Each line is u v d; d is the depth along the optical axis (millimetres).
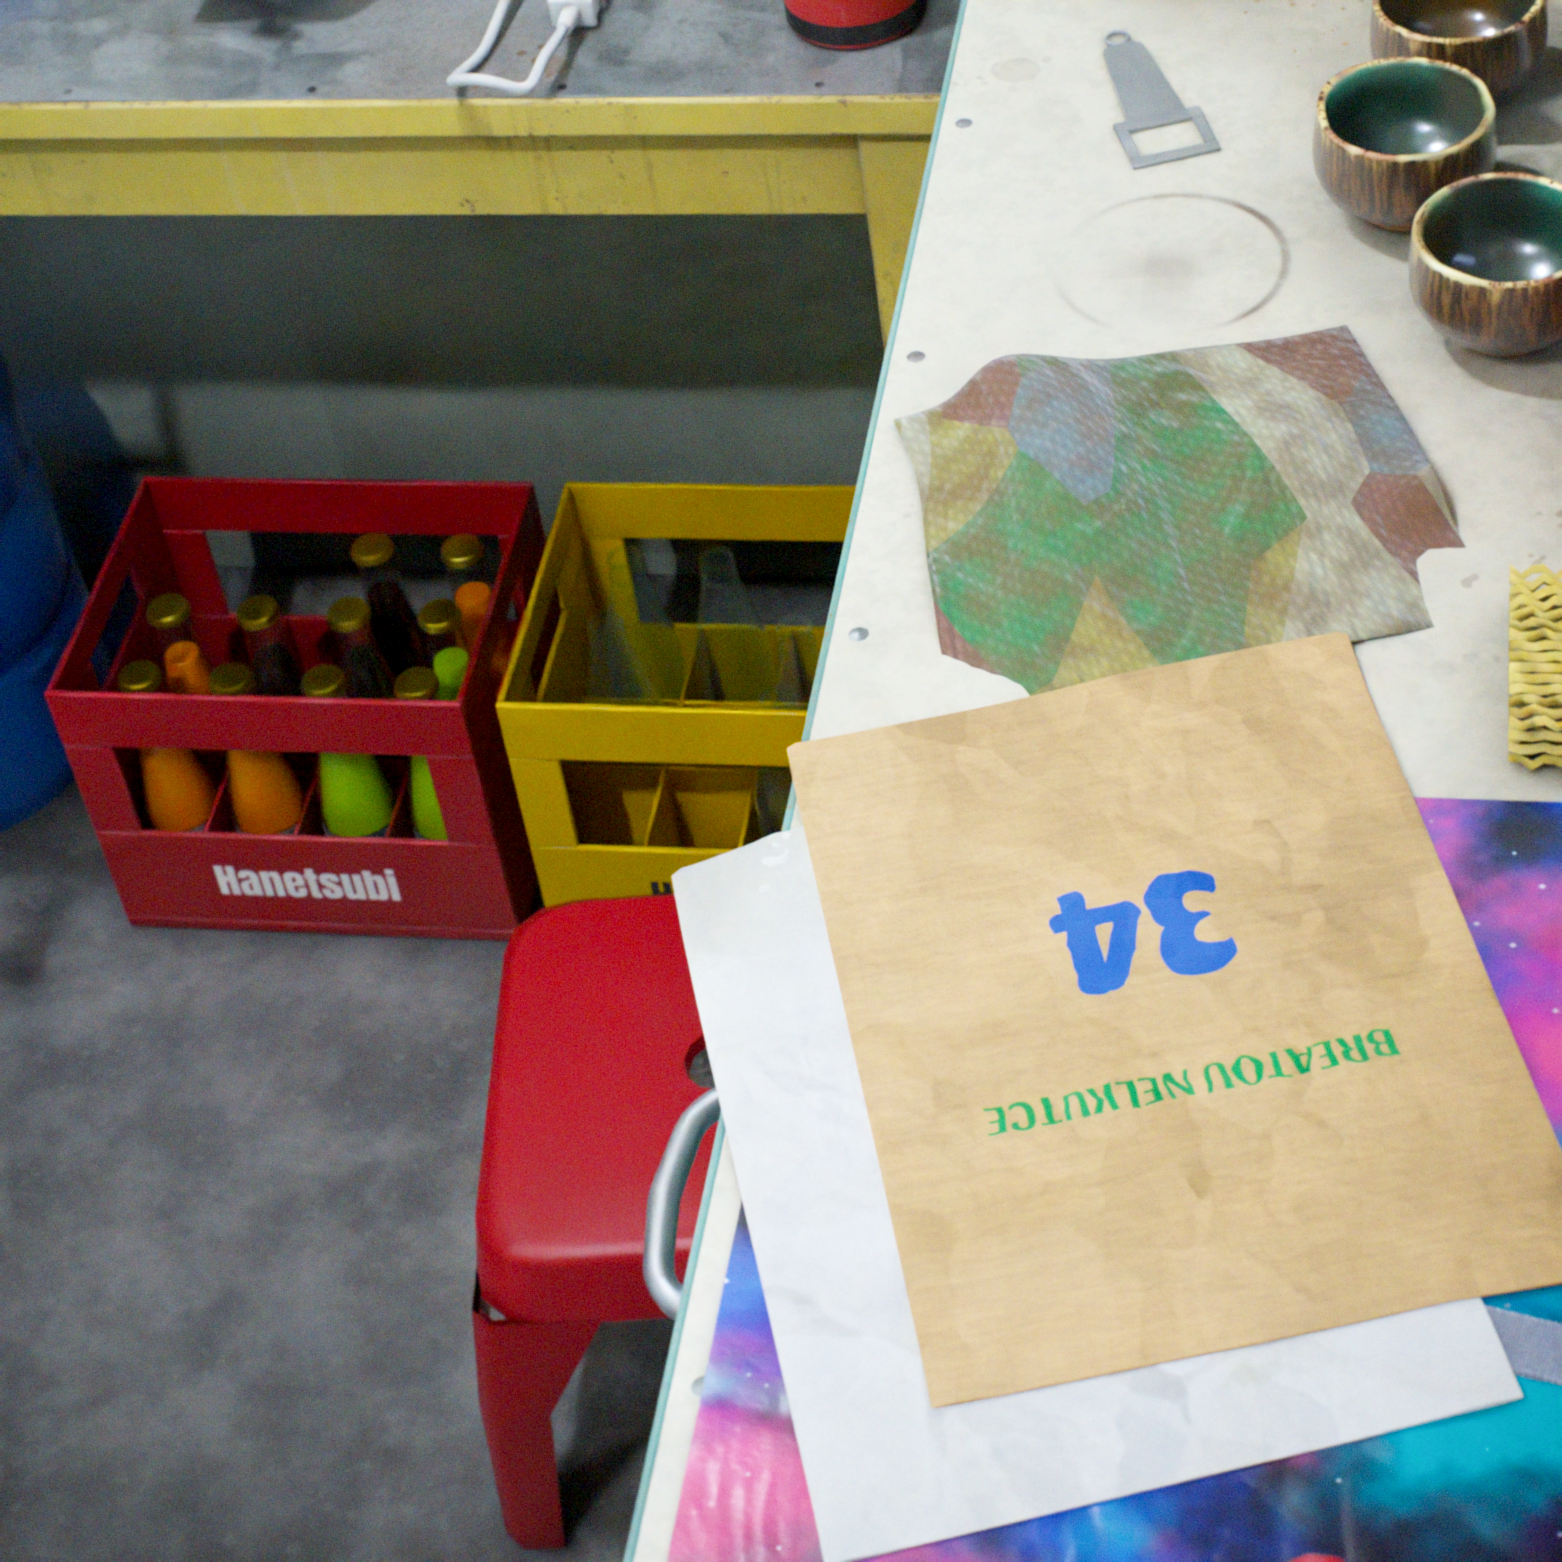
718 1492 965
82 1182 2269
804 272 2428
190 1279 2198
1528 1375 962
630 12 1853
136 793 2434
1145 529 1240
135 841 2373
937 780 1161
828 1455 968
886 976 1097
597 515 2396
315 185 1895
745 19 1834
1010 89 1472
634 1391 2093
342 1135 2272
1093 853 1127
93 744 2310
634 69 1810
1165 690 1179
